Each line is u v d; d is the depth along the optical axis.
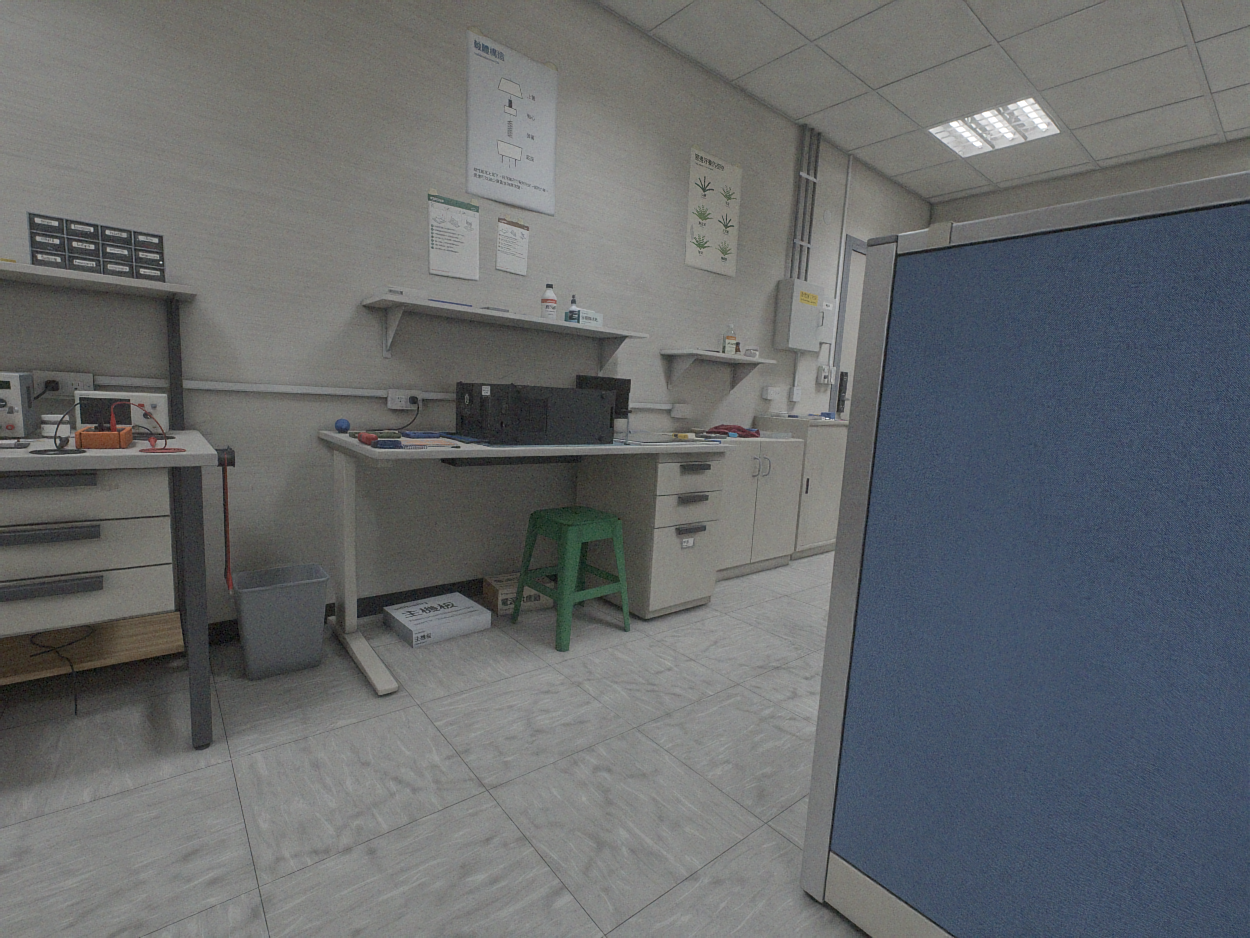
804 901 1.081
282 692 1.697
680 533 2.377
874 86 3.092
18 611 1.176
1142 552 0.696
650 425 3.109
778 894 1.093
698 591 2.539
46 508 1.182
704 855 1.177
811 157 3.609
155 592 1.314
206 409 1.868
